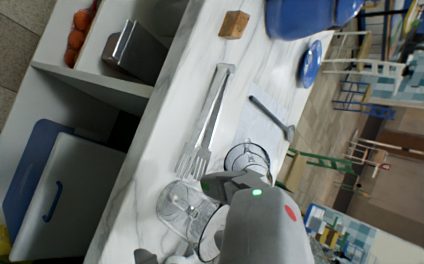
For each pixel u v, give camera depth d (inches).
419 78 197.15
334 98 178.60
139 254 6.90
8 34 36.81
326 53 139.73
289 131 25.88
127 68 22.75
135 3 27.38
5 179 37.78
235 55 15.96
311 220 84.32
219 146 17.52
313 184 205.98
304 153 94.00
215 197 8.56
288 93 23.74
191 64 13.35
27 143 38.16
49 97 39.10
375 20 155.69
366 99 168.77
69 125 42.61
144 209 13.83
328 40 27.64
